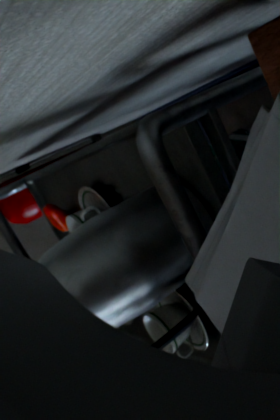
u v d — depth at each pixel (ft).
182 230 1.492
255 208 1.124
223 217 1.316
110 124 4.960
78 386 0.198
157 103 5.031
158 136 1.446
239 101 4.270
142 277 1.786
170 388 0.215
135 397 0.203
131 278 1.760
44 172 3.139
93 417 0.185
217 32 1.488
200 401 0.213
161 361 0.232
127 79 1.655
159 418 0.195
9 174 6.121
